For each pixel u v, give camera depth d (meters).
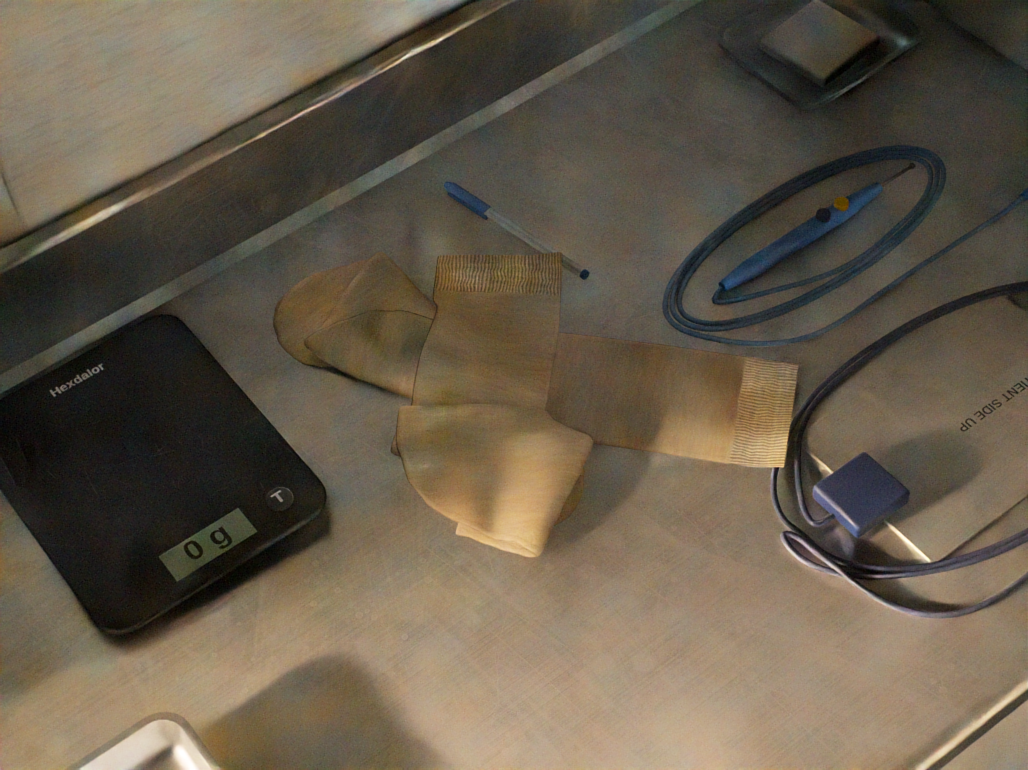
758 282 1.286
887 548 1.142
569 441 1.181
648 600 1.125
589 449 1.183
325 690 1.096
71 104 1.166
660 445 1.197
